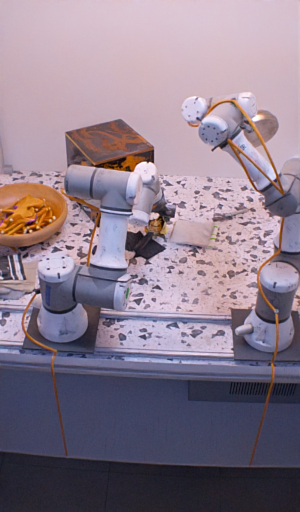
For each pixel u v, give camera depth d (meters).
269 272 1.395
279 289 1.367
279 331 1.446
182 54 1.880
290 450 1.908
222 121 1.237
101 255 1.390
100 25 1.834
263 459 1.884
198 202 2.033
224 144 1.263
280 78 1.904
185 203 2.028
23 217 1.793
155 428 1.989
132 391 2.114
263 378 1.516
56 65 1.930
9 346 1.510
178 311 1.596
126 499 2.018
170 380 2.154
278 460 1.879
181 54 1.880
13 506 1.983
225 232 1.902
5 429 1.976
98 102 2.008
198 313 1.590
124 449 1.922
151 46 1.870
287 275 1.386
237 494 2.029
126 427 1.992
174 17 1.803
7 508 1.975
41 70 1.944
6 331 1.563
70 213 1.983
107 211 1.370
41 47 1.892
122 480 2.080
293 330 1.500
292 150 2.069
